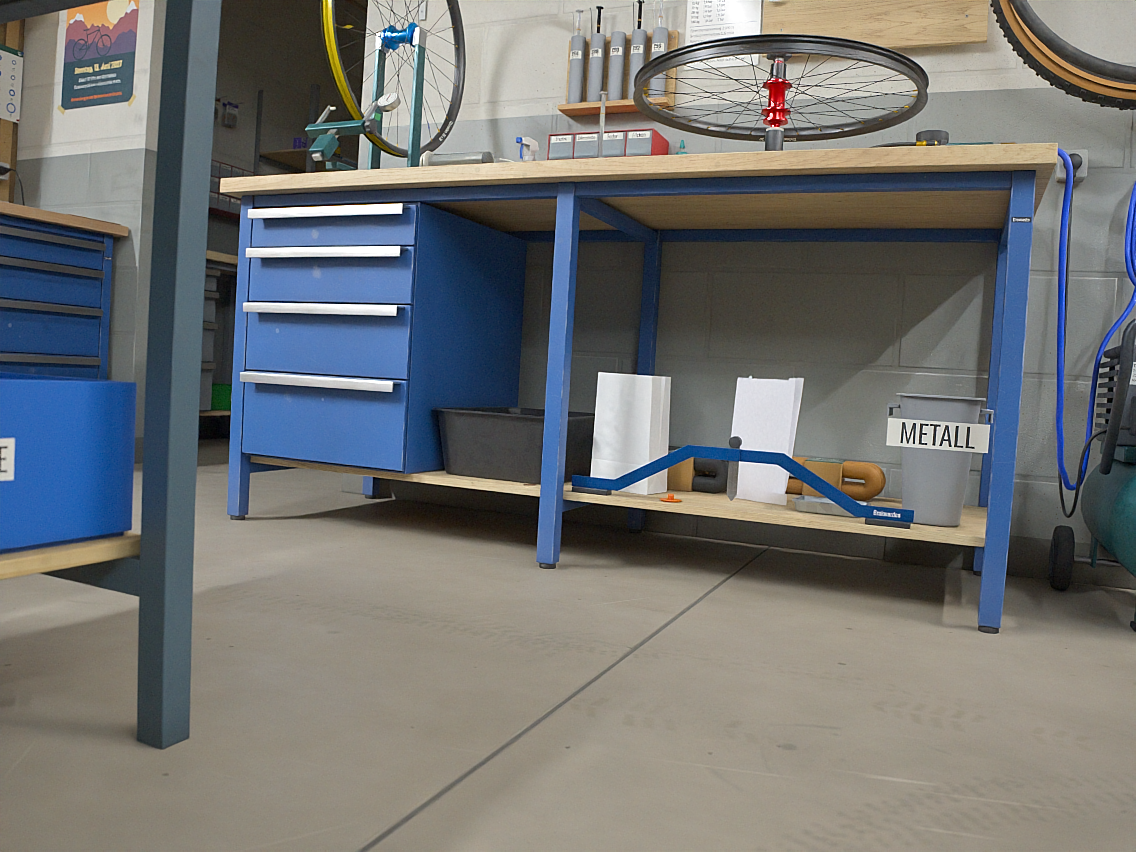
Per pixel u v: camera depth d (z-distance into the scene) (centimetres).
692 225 240.0
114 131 342.4
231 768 91.5
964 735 112.2
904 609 179.3
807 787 95.3
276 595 162.1
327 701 112.3
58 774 86.8
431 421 223.7
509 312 257.5
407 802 87.0
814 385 238.9
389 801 86.9
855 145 233.4
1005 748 108.3
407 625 148.6
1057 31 213.4
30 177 363.1
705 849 81.2
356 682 119.9
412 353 213.8
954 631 163.8
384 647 135.9
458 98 266.9
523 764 97.5
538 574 193.4
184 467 95.0
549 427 198.1
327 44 215.1
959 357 224.3
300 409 225.5
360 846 78.2
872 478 213.3
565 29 265.7
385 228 214.3
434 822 83.4
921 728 114.1
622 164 185.4
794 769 99.8
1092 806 92.7
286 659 127.3
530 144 258.1
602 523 263.9
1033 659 147.6
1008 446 161.4
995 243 220.3
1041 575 217.5
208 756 93.9
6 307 300.1
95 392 93.3
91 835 76.1
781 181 177.4
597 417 210.9
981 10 216.5
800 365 240.5
